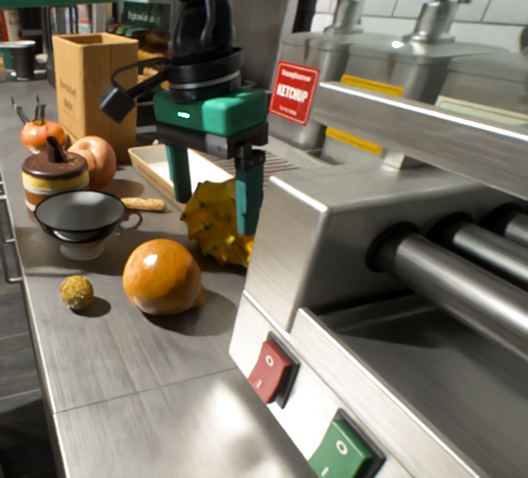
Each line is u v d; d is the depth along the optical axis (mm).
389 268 218
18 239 507
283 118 705
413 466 174
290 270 233
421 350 227
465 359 221
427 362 219
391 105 161
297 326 232
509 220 231
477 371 214
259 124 353
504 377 210
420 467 171
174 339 359
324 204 204
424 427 167
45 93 1211
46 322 380
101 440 280
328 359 212
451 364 218
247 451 272
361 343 232
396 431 179
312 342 222
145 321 379
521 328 166
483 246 210
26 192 522
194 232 442
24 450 1280
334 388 216
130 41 649
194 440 279
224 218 419
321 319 234
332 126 190
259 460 267
